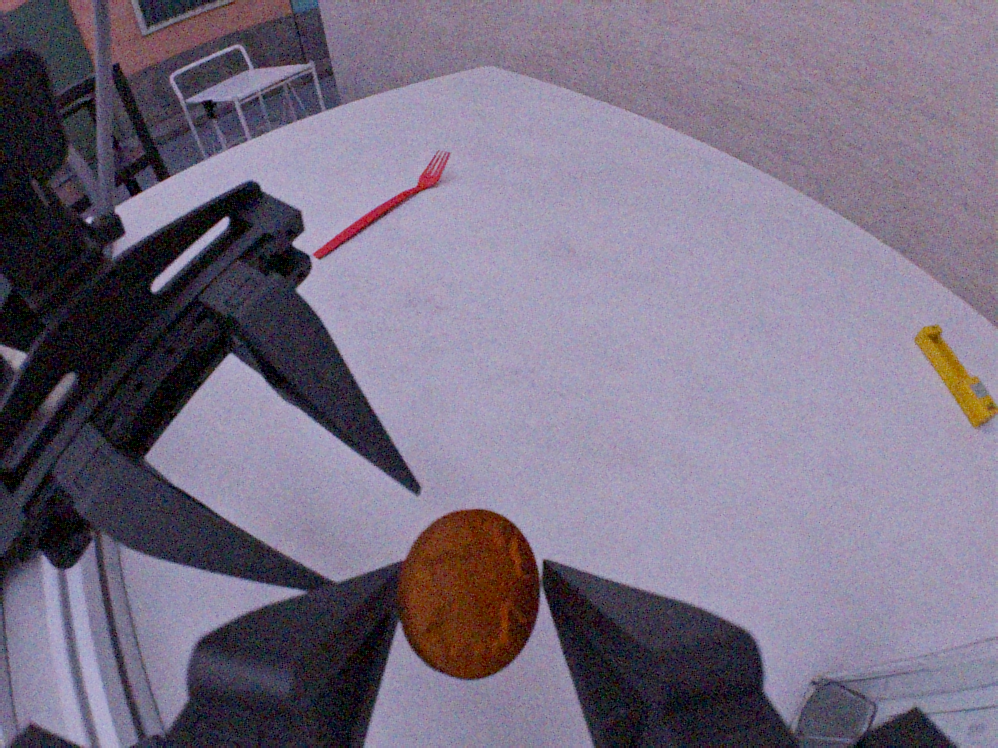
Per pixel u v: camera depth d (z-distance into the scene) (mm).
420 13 1198
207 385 315
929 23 325
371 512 250
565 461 268
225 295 123
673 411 287
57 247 92
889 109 441
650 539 234
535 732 174
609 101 869
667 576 220
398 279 382
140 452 120
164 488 91
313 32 4693
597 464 266
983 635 161
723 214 439
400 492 258
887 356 308
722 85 645
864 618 188
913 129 427
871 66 427
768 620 198
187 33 3716
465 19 1061
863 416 274
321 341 123
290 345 119
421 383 309
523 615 126
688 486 253
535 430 282
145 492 88
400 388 307
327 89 4196
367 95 1873
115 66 1034
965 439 251
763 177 500
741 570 217
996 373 289
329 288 380
